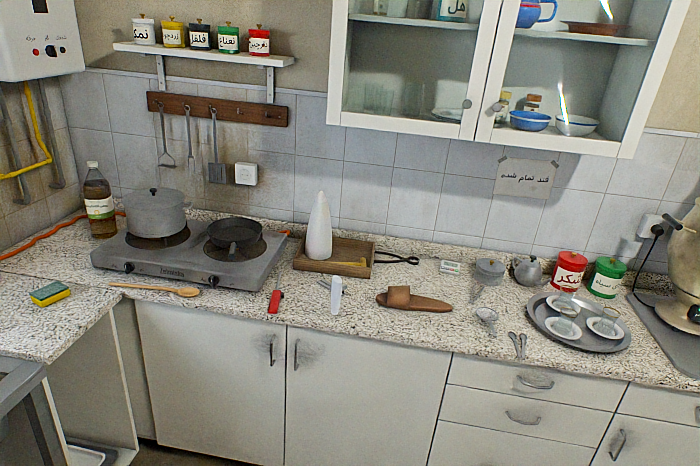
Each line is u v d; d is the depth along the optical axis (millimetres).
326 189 1835
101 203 1733
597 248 1762
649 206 1661
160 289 1504
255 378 1607
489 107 1296
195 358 1611
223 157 1845
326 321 1437
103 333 1557
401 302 1505
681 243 1437
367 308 1518
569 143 1304
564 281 1701
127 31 1685
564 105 1549
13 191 1675
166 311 1536
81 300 1434
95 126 1876
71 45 1597
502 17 1193
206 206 1958
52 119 1809
